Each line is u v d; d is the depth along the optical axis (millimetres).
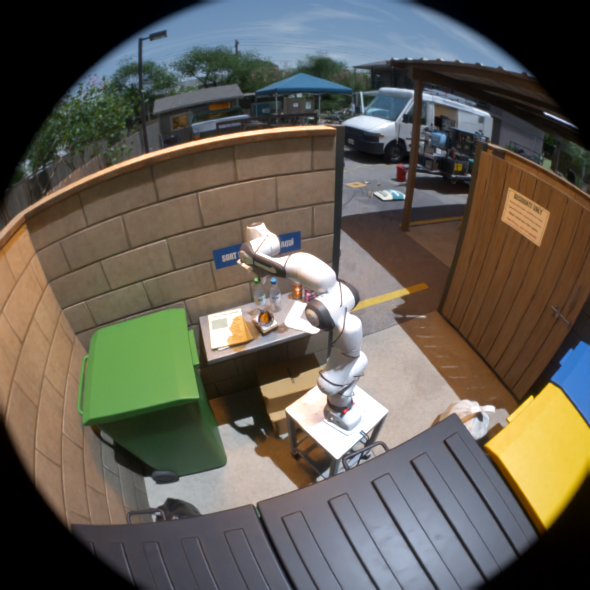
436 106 8768
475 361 2492
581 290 1273
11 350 682
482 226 2051
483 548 575
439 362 2512
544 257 1542
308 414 1460
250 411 2193
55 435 840
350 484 858
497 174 1709
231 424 2099
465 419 1672
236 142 1196
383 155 7736
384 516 758
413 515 734
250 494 1684
